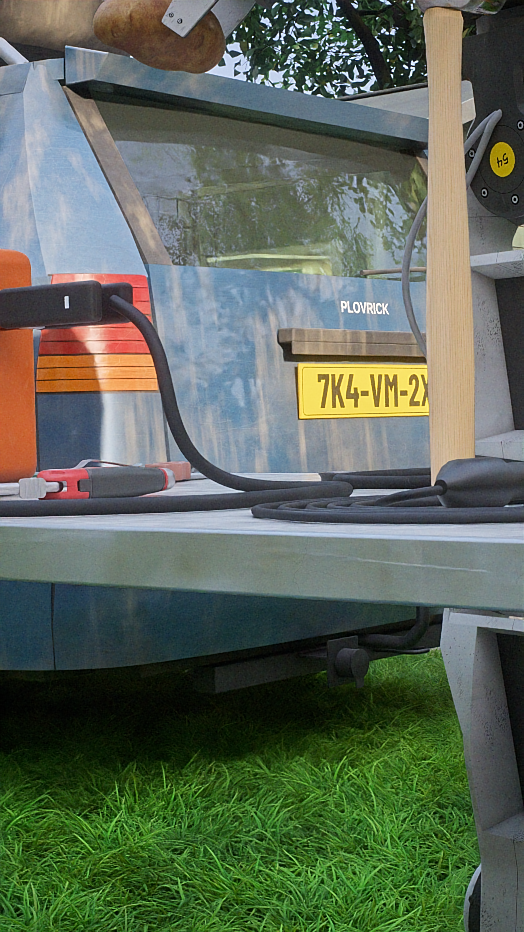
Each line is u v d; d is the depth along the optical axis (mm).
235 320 3304
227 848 2897
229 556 752
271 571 737
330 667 3458
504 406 1554
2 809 3198
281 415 3373
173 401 1038
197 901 2564
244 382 3303
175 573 773
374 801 3087
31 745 3903
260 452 3318
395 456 3645
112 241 3162
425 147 4179
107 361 3098
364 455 3561
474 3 1053
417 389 3708
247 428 3297
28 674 3187
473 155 1517
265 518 842
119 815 3085
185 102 3506
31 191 3146
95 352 3092
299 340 3367
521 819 1553
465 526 746
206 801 3224
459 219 1037
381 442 3610
